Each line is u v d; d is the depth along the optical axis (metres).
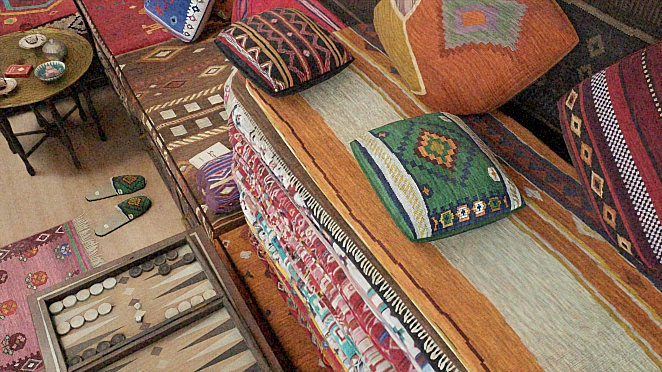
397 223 0.921
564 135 1.041
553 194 1.035
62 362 1.309
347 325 1.123
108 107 2.912
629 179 0.912
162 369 1.323
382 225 0.984
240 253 1.694
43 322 1.420
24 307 2.092
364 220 0.993
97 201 2.463
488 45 1.124
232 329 1.393
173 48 2.471
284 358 1.487
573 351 0.821
